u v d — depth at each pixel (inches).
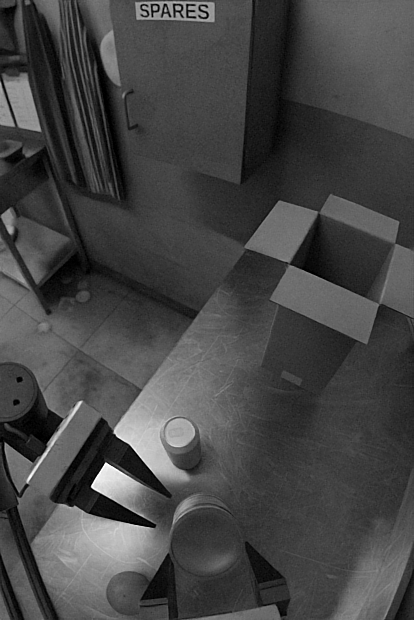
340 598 19.13
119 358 69.00
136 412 28.34
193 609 19.15
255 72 24.43
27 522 48.98
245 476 25.15
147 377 66.52
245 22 20.42
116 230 65.53
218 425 27.71
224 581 20.39
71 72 37.72
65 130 46.92
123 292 79.37
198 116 28.85
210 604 19.38
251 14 19.77
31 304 77.39
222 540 12.56
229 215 47.58
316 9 23.03
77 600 19.11
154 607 9.00
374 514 22.77
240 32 21.20
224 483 24.85
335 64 26.06
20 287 80.67
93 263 81.24
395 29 20.99
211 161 32.03
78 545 21.64
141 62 27.05
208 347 32.20
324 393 29.26
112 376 66.55
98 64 38.53
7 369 11.29
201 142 30.91
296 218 22.86
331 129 31.09
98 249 74.99
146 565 21.04
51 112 46.21
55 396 63.64
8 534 47.33
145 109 31.04
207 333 33.12
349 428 27.23
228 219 48.24
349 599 19.01
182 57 24.97
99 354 69.50
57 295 78.98
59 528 22.30
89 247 76.62
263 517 23.20
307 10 23.47
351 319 17.73
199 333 33.12
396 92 24.96
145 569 20.86
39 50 37.71
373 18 21.26
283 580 9.50
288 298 18.59
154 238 60.92
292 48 26.89
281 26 24.39
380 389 29.29
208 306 35.05
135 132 33.95
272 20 22.58
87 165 50.96
